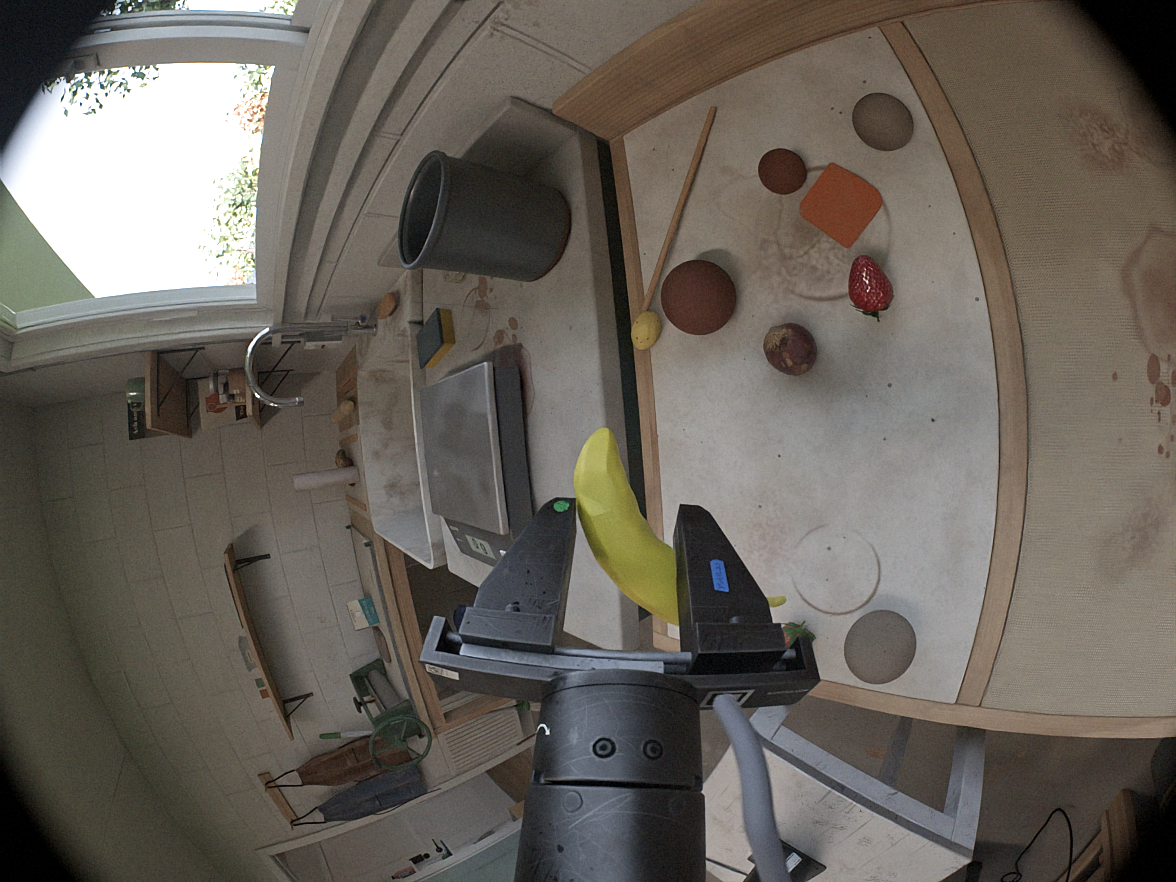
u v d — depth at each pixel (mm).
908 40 149
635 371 472
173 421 914
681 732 104
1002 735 588
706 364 373
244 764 1164
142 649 921
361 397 1178
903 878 208
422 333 692
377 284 813
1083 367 136
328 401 1642
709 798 415
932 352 225
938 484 234
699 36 230
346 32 157
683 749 100
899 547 260
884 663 230
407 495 1290
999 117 127
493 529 501
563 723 107
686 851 75
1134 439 108
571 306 438
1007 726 176
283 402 788
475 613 141
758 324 328
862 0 140
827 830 290
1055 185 115
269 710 1330
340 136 309
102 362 604
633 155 388
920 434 241
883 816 247
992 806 545
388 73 240
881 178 219
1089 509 141
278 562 1464
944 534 232
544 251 416
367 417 1194
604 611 463
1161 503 89
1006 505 195
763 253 311
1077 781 341
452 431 555
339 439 1618
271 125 287
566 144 407
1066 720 132
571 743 100
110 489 887
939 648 232
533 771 103
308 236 503
